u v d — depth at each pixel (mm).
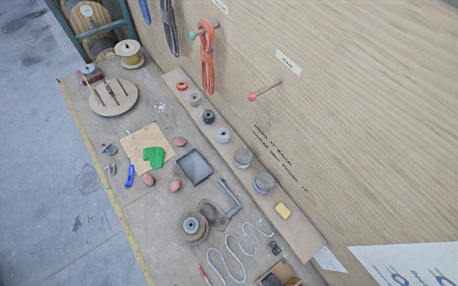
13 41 3165
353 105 440
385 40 336
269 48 562
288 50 511
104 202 2089
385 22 325
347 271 814
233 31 656
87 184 2170
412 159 394
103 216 2027
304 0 415
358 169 515
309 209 819
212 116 1037
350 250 722
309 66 483
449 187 366
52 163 2269
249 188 925
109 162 1331
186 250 1108
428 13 281
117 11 2127
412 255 508
